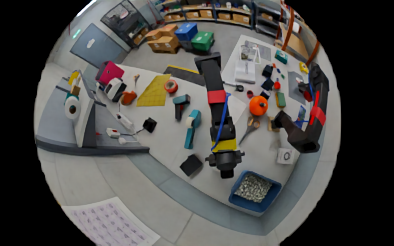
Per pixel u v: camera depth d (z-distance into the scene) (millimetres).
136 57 2628
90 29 1137
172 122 743
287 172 415
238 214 428
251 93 600
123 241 90
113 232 103
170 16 2249
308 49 306
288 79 508
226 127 268
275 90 543
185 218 311
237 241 190
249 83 615
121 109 975
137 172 468
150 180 467
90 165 284
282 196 349
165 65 2099
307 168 263
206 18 1919
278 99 499
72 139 286
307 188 173
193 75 1805
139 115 863
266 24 1297
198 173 615
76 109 281
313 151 131
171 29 1586
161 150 729
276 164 463
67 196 75
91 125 312
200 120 680
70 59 1160
